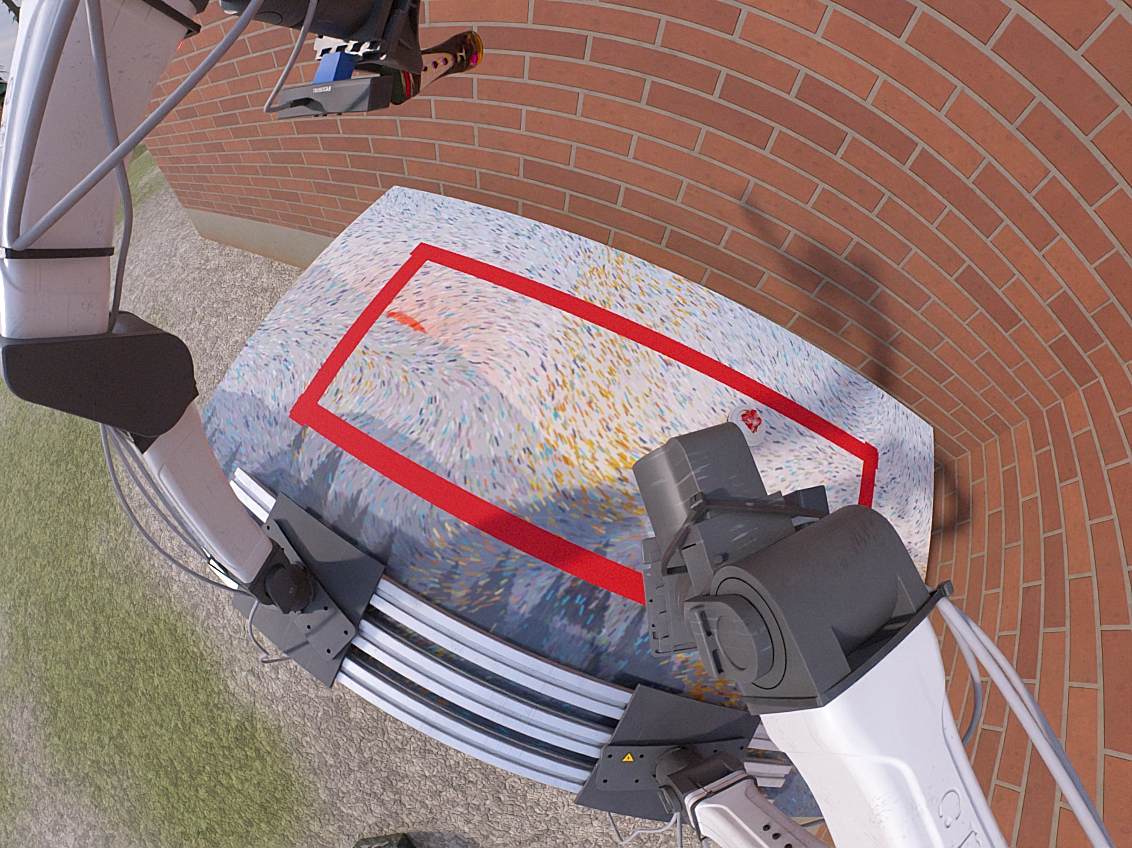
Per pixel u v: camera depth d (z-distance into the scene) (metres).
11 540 0.692
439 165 0.861
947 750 0.061
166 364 0.144
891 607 0.107
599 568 0.523
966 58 0.211
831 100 0.406
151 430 0.141
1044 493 0.504
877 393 0.704
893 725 0.073
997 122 0.248
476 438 0.576
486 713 0.395
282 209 1.199
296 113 0.208
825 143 0.484
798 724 0.095
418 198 0.778
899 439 0.666
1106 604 0.257
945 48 0.219
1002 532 0.619
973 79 0.226
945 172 0.378
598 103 0.604
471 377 0.613
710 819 0.206
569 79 0.570
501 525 0.532
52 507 0.849
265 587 0.302
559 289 0.698
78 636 0.676
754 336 0.710
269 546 0.306
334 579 0.430
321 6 0.124
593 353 0.652
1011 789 0.252
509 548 0.521
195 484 0.205
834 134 0.459
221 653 0.893
